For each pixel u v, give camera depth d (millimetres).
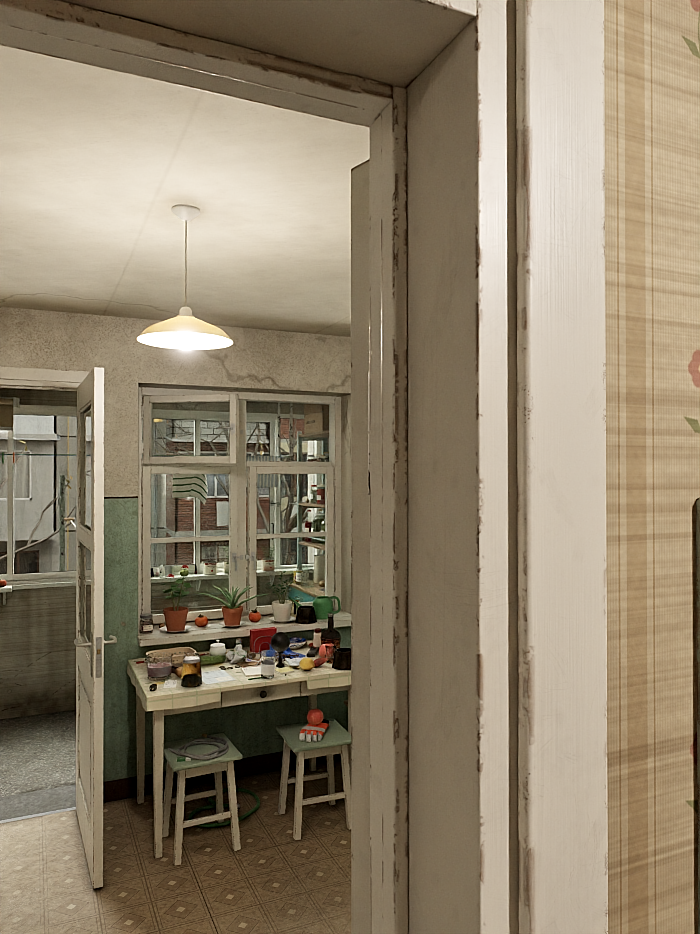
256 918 2768
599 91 444
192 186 2073
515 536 429
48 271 2941
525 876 419
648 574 473
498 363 425
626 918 462
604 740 441
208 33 437
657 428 477
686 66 491
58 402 5188
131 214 2296
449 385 448
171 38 431
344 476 4496
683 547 486
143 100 1595
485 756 419
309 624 4124
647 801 470
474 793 421
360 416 610
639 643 469
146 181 2037
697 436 493
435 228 464
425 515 475
